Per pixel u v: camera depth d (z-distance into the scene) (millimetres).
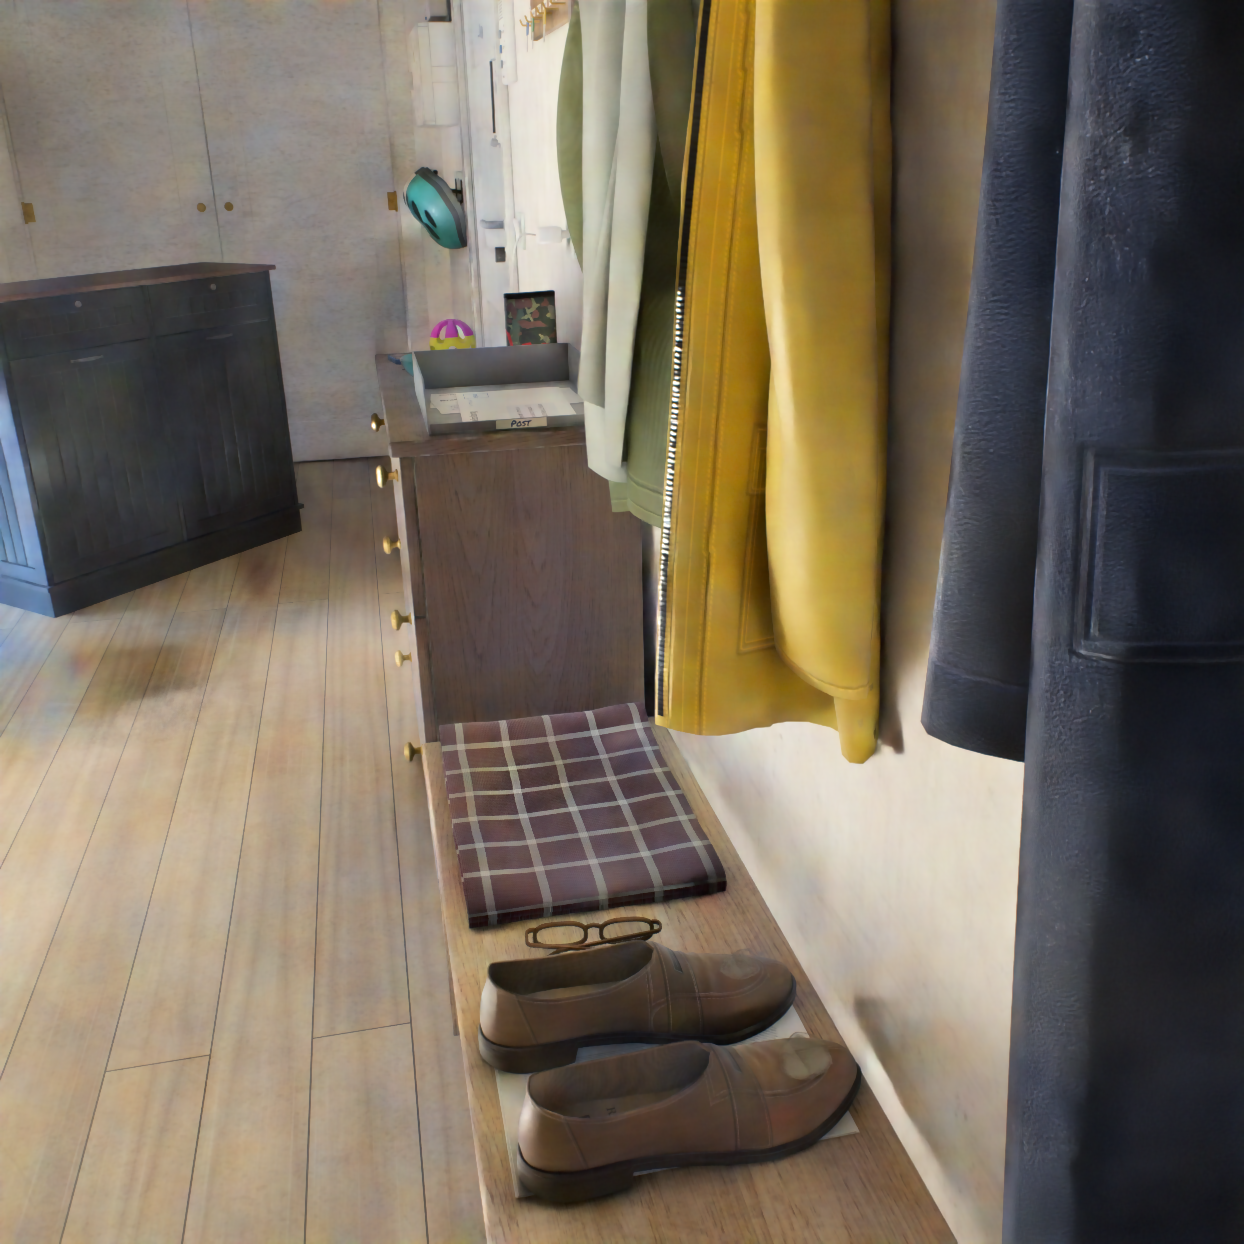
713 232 870
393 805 2419
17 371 3242
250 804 2437
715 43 829
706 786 1586
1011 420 359
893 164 863
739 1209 906
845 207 781
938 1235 880
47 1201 1514
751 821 1393
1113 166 305
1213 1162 394
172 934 2032
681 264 875
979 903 846
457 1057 1739
